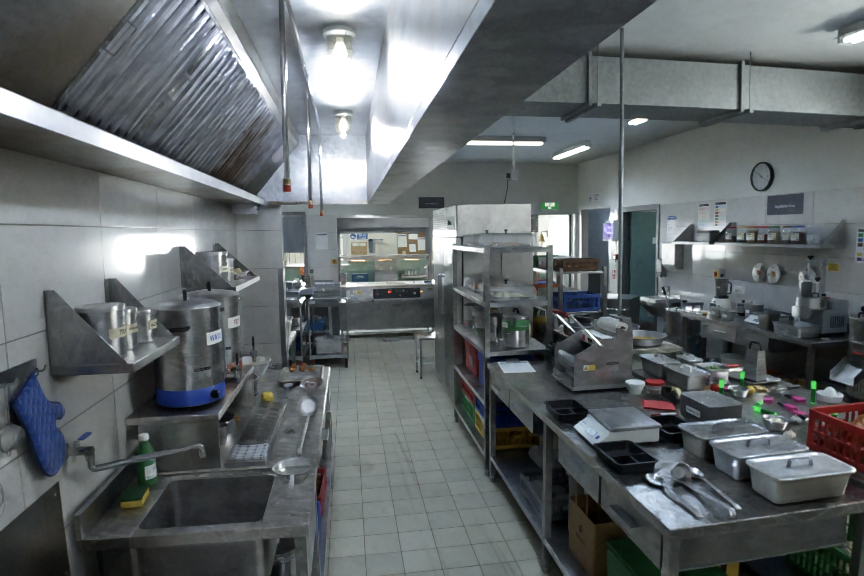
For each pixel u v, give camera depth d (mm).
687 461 2074
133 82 1489
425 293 9206
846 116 3891
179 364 2091
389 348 8360
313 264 9397
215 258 2815
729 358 5362
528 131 6659
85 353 1528
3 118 1001
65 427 1586
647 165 7605
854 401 4449
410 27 1249
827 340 4230
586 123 6186
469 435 4706
